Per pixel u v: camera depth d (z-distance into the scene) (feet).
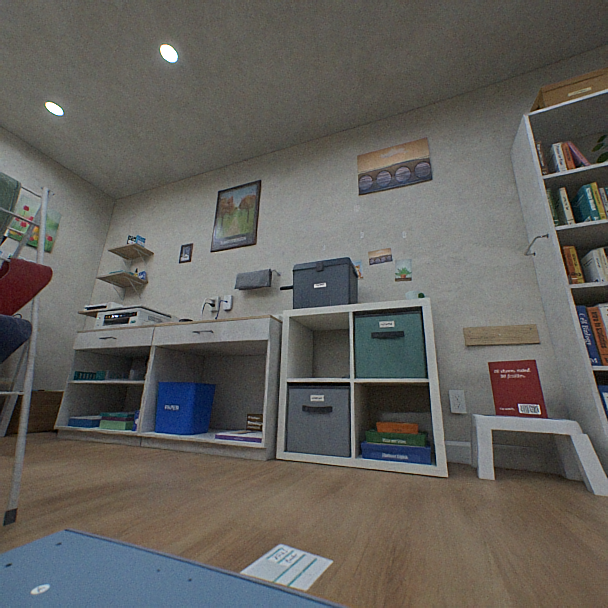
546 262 4.921
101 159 9.334
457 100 7.045
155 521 2.385
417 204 6.673
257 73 6.717
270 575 1.703
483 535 2.324
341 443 4.615
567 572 1.912
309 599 1.422
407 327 4.740
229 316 7.717
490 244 5.863
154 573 1.593
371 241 6.835
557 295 4.647
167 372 6.441
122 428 6.070
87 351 7.339
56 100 7.558
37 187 8.964
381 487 3.472
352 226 7.129
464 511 2.802
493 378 4.788
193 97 7.302
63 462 4.358
